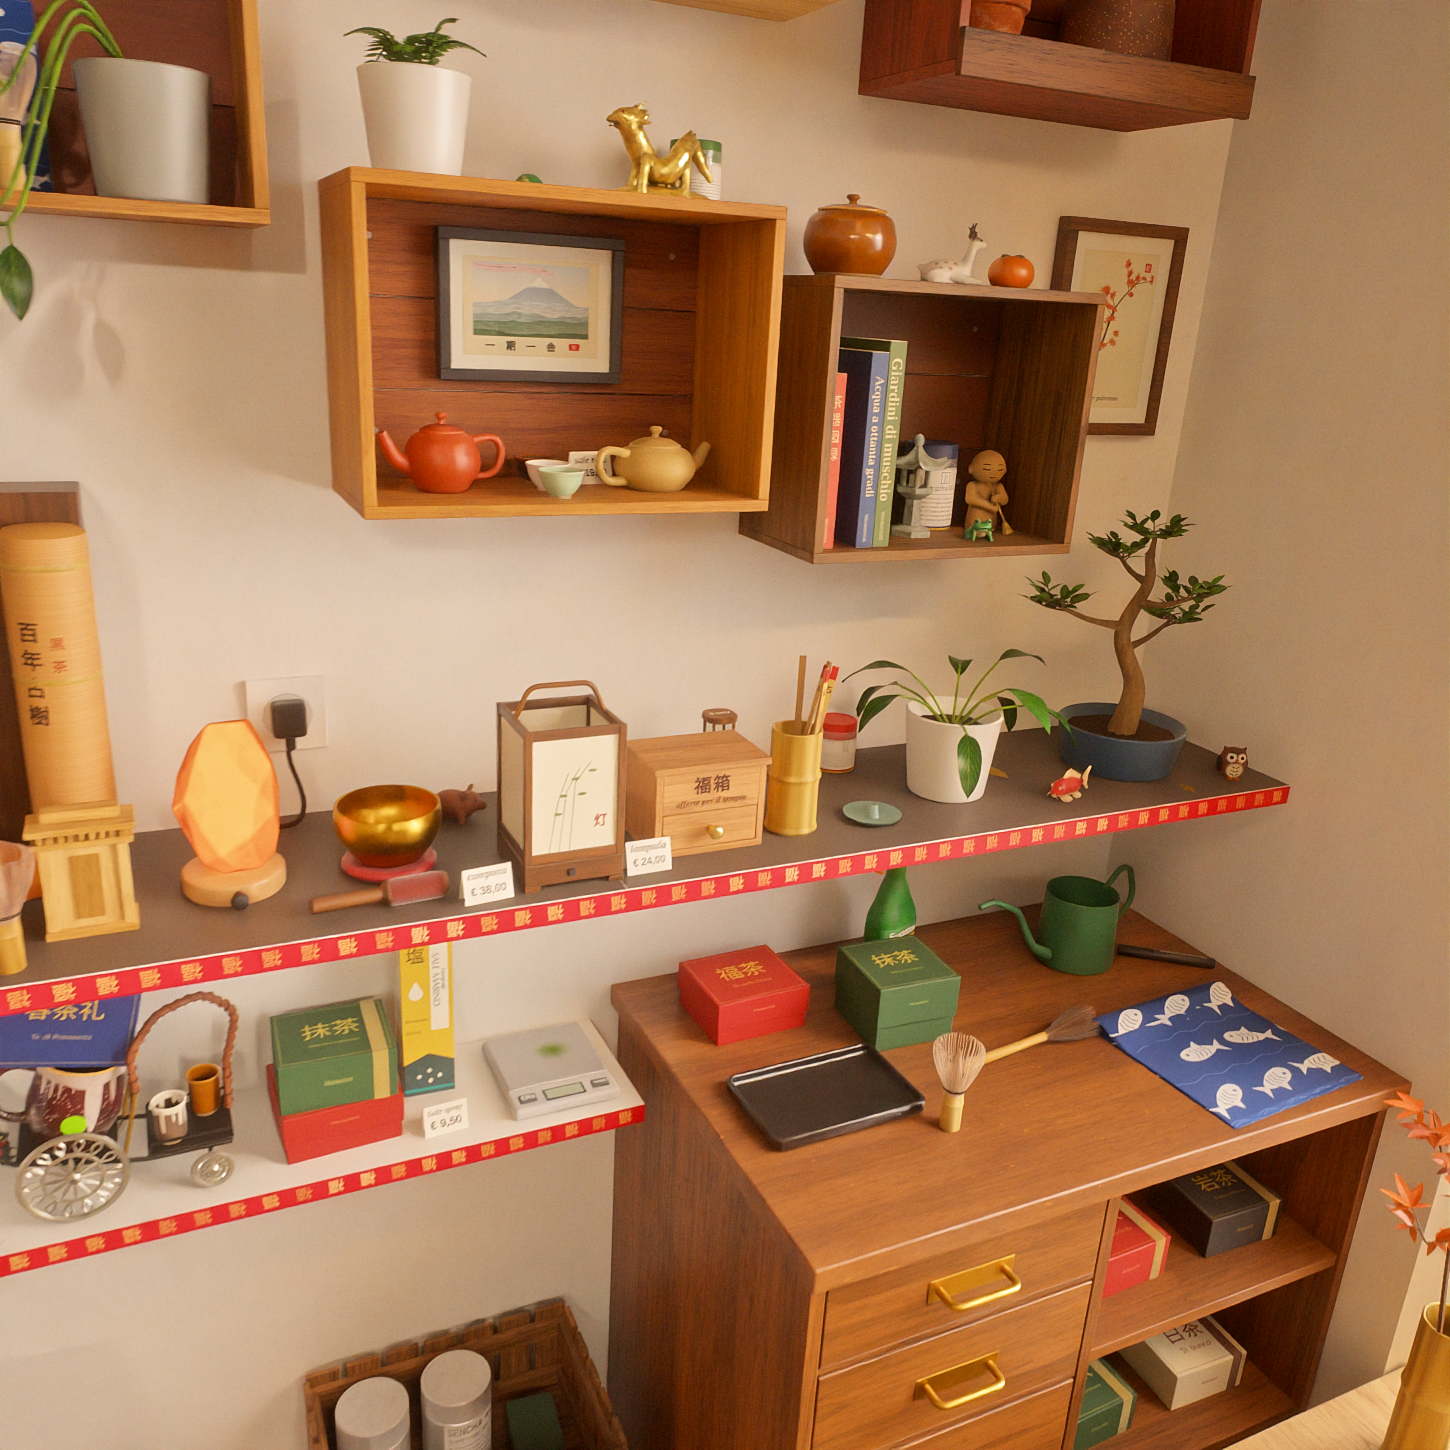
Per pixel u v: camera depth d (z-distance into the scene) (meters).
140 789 1.311
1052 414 1.491
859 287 1.273
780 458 1.399
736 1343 1.394
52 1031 1.203
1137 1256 1.537
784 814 1.394
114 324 1.167
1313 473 1.574
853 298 1.474
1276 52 1.566
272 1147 1.371
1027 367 1.524
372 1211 1.601
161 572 1.253
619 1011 1.622
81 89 1.024
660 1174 1.571
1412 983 1.514
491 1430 1.690
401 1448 1.557
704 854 1.343
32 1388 1.476
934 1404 1.312
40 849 1.067
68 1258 1.230
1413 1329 1.600
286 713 1.318
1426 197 1.407
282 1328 1.599
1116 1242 1.542
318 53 1.168
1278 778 1.667
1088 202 1.579
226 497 1.256
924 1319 1.297
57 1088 1.215
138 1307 1.502
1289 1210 1.692
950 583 1.677
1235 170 1.639
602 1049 1.583
